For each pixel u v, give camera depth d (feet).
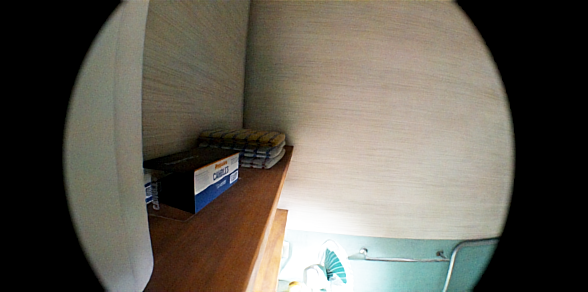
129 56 0.282
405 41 2.519
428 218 2.917
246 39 2.619
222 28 1.835
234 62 2.281
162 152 1.191
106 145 0.249
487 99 2.545
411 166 2.802
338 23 2.546
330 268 2.332
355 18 2.518
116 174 0.268
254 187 1.000
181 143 1.394
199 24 1.421
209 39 1.616
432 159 2.763
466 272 3.039
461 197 2.825
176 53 1.208
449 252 2.989
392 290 3.172
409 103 2.658
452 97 2.594
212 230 0.591
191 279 0.394
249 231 0.606
